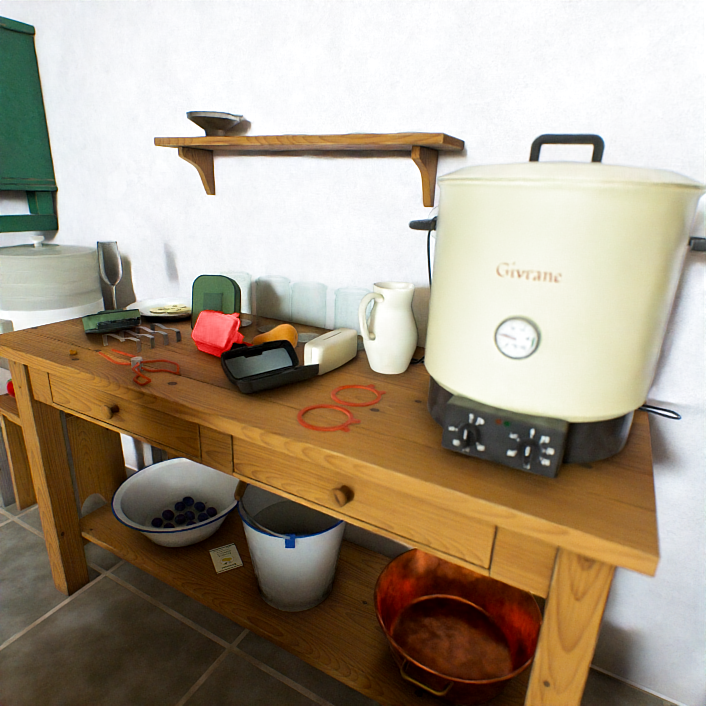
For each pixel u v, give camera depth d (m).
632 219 0.595
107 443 1.775
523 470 0.714
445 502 0.667
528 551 0.677
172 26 1.378
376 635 1.135
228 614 1.182
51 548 1.398
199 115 1.238
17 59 1.627
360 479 0.787
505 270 0.652
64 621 1.357
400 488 0.698
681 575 1.115
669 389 1.024
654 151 0.927
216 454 0.945
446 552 0.747
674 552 1.109
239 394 0.932
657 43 0.882
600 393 0.672
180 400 0.896
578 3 0.922
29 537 1.669
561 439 0.649
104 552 1.615
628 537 0.581
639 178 0.577
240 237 1.466
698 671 1.156
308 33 1.192
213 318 1.121
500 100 1.030
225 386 0.966
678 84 0.884
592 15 0.917
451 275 0.728
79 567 1.447
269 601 1.201
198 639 1.321
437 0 1.036
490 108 1.043
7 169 1.662
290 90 1.256
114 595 1.449
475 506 0.646
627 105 0.928
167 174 1.538
